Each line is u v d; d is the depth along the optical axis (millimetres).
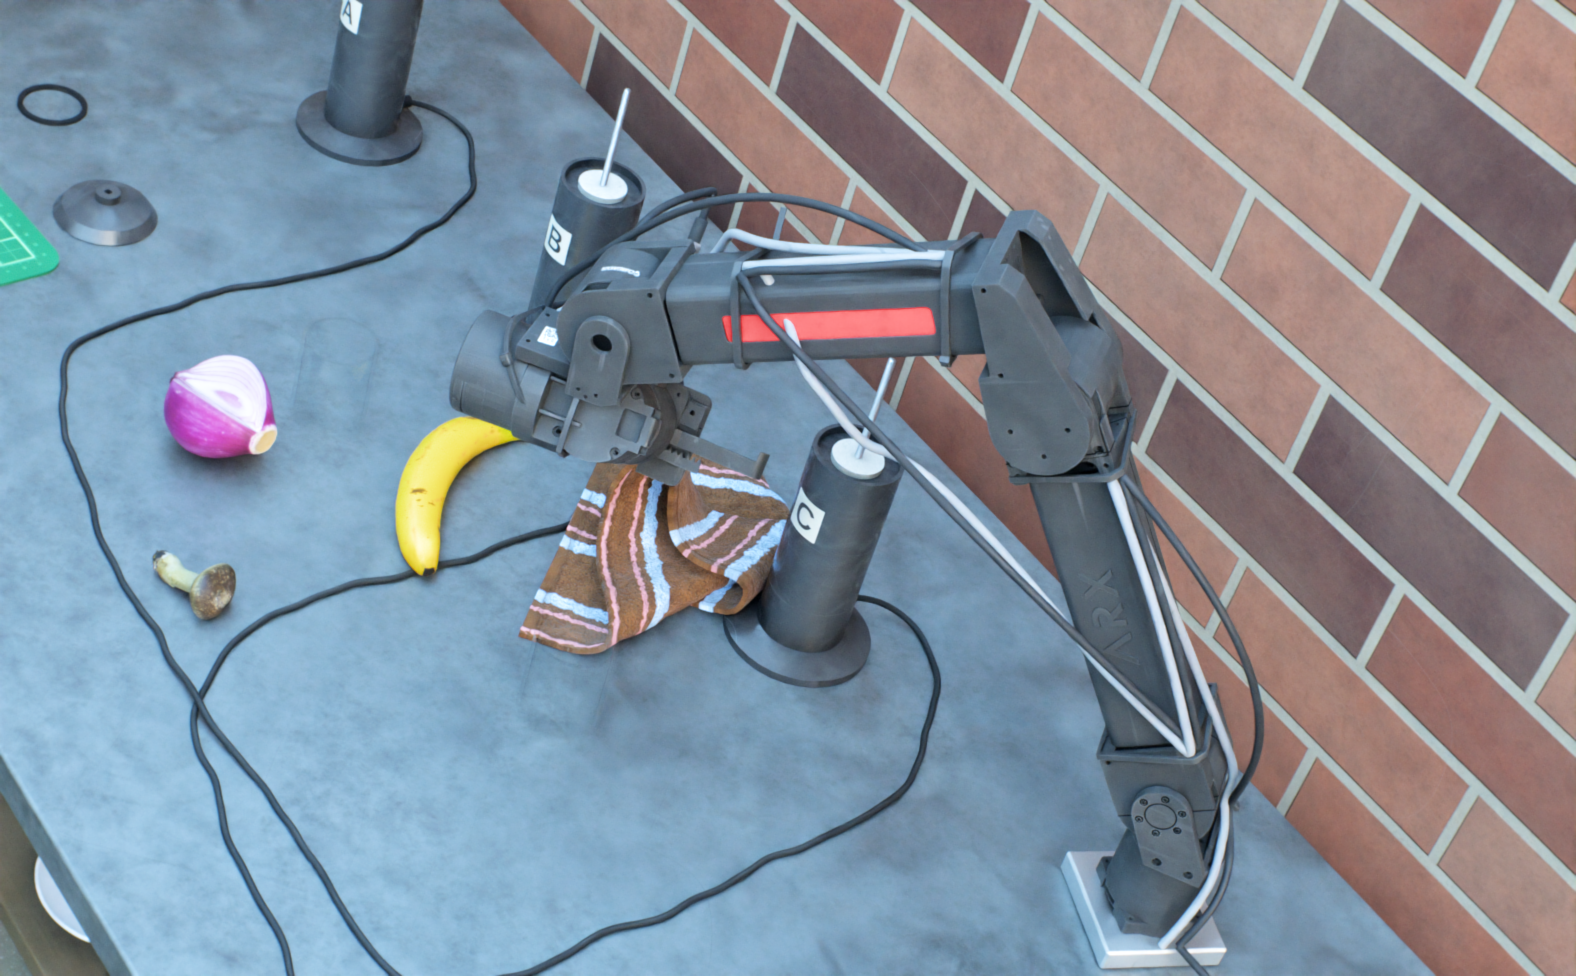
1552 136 1525
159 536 1686
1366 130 1633
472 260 1998
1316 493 1732
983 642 1815
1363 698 1737
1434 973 1738
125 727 1556
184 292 1880
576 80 2303
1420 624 1685
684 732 1675
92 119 2010
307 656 1640
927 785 1695
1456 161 1584
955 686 1774
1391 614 1703
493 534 1770
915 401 2035
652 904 1559
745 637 1745
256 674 1617
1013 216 1453
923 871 1636
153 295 1868
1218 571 1818
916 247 1424
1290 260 1706
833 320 1453
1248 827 1742
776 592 1728
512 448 1843
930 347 1442
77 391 1770
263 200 1988
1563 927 1643
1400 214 1627
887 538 1874
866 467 1672
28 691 1557
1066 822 1702
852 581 1712
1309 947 1671
